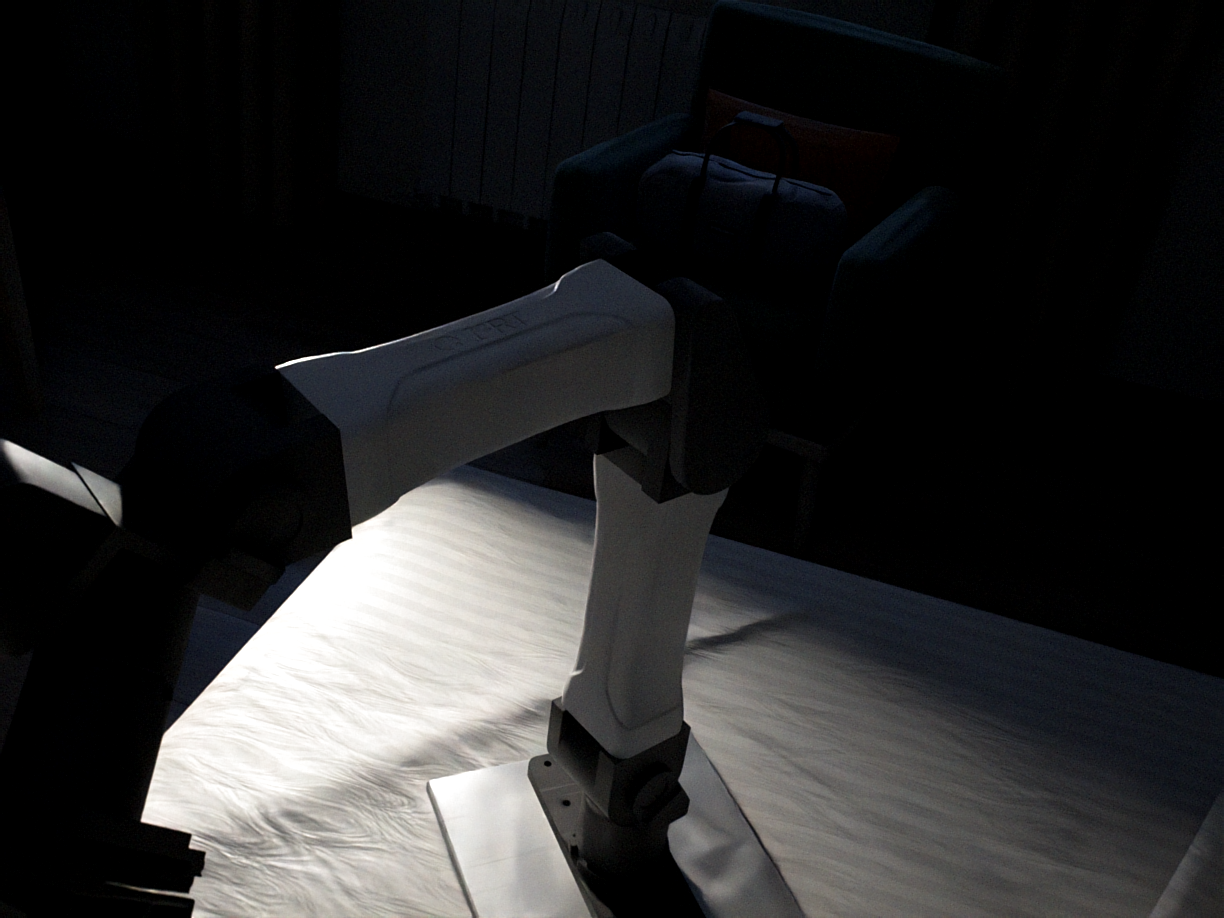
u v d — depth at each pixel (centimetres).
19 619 46.6
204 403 52.5
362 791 93.5
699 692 107.4
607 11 279.3
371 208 331.3
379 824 91.1
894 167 243.8
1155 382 291.7
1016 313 281.6
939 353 278.1
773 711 106.5
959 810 99.5
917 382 281.9
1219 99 260.7
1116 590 233.1
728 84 254.7
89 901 48.7
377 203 330.1
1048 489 261.4
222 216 318.0
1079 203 254.2
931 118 238.0
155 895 49.6
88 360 257.0
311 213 321.8
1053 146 252.3
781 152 211.8
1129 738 109.2
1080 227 270.2
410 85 312.8
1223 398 288.7
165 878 50.5
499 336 57.7
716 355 62.3
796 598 119.7
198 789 91.1
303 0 292.6
